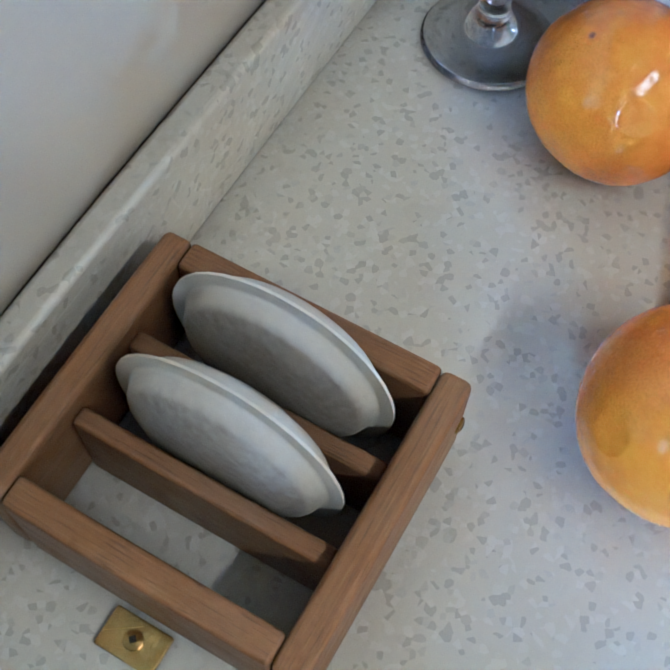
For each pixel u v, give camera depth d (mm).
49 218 345
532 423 390
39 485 343
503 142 453
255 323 318
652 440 315
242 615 304
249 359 335
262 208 434
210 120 387
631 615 355
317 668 310
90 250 353
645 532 370
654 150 392
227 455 312
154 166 369
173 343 396
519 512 373
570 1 496
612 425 326
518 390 396
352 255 424
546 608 356
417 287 417
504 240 429
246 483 326
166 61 367
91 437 343
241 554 364
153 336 374
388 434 387
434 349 404
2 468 325
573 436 387
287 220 431
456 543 367
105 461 362
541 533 369
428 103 463
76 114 330
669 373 314
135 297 355
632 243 429
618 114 383
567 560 365
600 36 382
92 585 358
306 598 357
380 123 457
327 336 315
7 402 344
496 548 366
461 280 419
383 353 346
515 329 409
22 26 282
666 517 328
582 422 343
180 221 406
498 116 460
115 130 358
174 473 334
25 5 279
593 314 413
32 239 341
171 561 362
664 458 314
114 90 344
